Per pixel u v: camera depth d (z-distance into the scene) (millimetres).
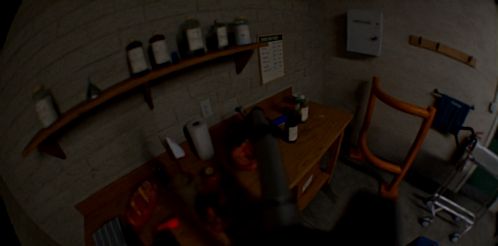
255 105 1310
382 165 1297
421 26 880
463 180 863
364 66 1573
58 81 364
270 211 376
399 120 1486
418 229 905
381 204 222
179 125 936
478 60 473
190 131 847
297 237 319
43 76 284
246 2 931
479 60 461
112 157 676
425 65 1025
